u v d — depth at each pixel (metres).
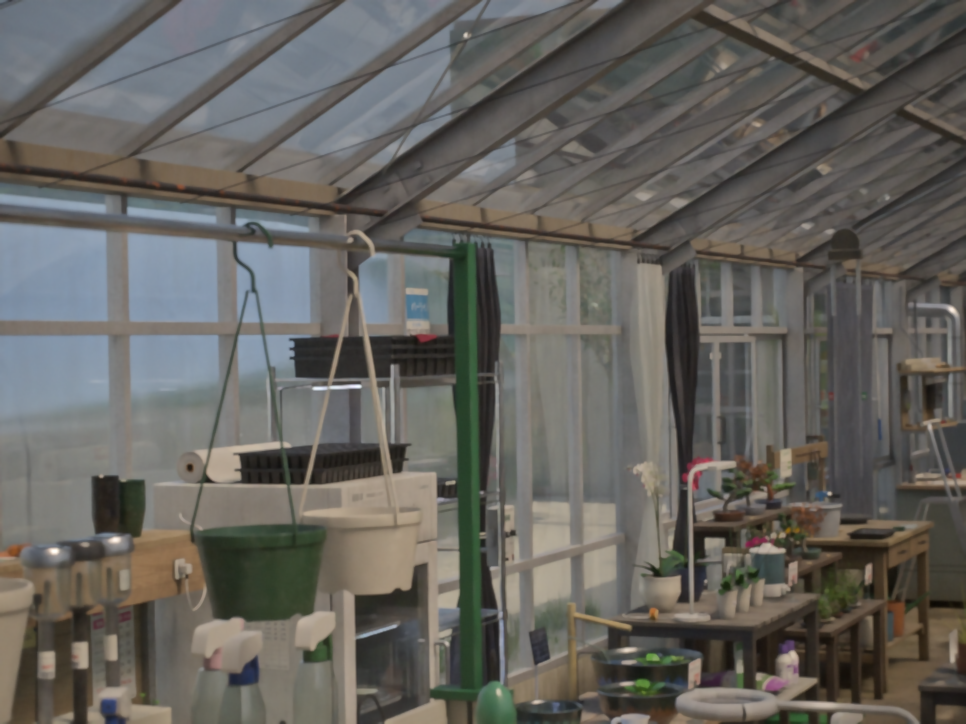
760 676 8.609
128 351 5.697
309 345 6.205
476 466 2.776
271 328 6.441
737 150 9.285
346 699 5.375
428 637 5.864
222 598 2.198
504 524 6.747
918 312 15.357
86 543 2.362
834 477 12.407
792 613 8.676
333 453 5.482
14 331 5.211
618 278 9.530
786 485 10.376
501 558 6.745
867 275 14.031
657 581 8.483
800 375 12.211
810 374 12.229
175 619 5.581
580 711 7.220
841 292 12.753
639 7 6.322
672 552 9.019
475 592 2.768
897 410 13.790
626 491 9.493
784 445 12.288
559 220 8.633
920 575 11.481
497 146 6.545
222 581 2.192
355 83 6.041
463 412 2.766
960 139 11.274
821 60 8.412
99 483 5.191
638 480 9.468
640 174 8.845
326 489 5.384
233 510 5.501
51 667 2.308
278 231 2.285
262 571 2.179
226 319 6.235
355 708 5.422
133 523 5.296
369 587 2.418
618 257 9.529
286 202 6.046
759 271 11.723
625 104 7.618
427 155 6.626
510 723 2.492
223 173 6.080
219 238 2.169
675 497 10.225
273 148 6.185
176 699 5.583
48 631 2.305
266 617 2.189
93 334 5.536
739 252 11.137
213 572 2.199
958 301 17.113
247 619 2.189
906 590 13.677
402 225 6.660
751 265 10.810
